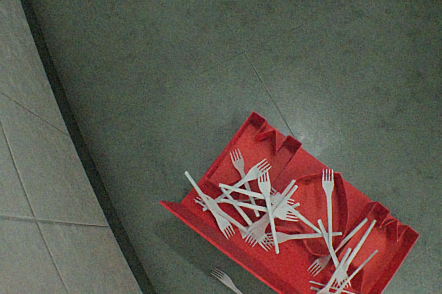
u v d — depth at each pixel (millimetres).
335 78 880
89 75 893
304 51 894
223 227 780
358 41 897
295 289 762
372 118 860
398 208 820
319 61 888
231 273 802
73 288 434
